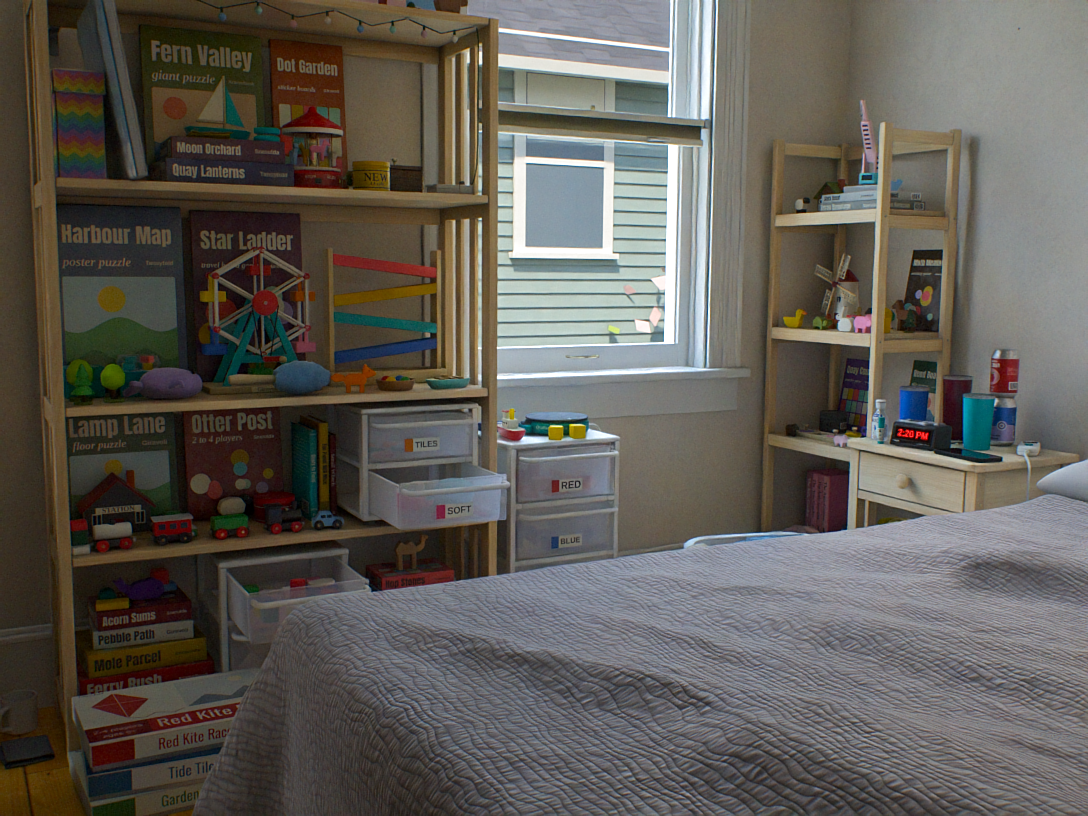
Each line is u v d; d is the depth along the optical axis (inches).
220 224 100.12
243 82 99.11
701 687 48.29
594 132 120.40
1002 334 117.88
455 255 108.18
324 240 108.15
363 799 49.68
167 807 80.71
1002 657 54.60
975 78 119.32
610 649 57.31
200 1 87.90
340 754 52.65
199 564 102.04
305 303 99.45
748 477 135.54
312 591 95.13
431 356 109.64
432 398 100.03
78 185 84.65
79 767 83.93
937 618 61.85
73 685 88.39
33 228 94.00
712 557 75.64
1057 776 40.39
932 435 108.36
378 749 48.49
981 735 44.74
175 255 98.41
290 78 101.05
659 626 60.22
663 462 129.50
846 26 134.82
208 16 95.99
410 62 110.16
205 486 100.98
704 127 126.85
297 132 98.87
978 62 118.87
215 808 62.72
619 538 127.84
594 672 51.47
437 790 43.47
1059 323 111.78
